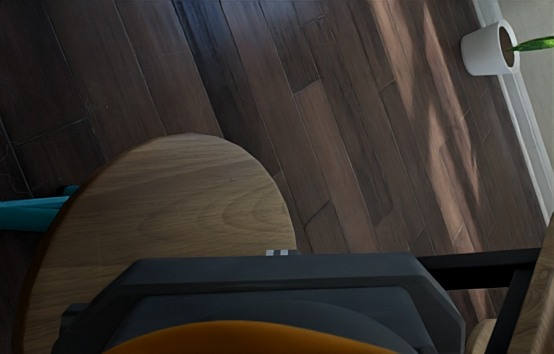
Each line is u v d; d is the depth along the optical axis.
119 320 0.161
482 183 2.337
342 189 1.543
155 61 1.136
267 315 0.113
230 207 0.646
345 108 1.648
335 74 1.647
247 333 0.091
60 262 0.477
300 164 1.425
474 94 2.499
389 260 0.195
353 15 1.810
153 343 0.095
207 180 0.627
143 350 0.095
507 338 0.623
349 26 1.774
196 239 0.599
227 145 0.663
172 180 0.589
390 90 1.891
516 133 2.834
